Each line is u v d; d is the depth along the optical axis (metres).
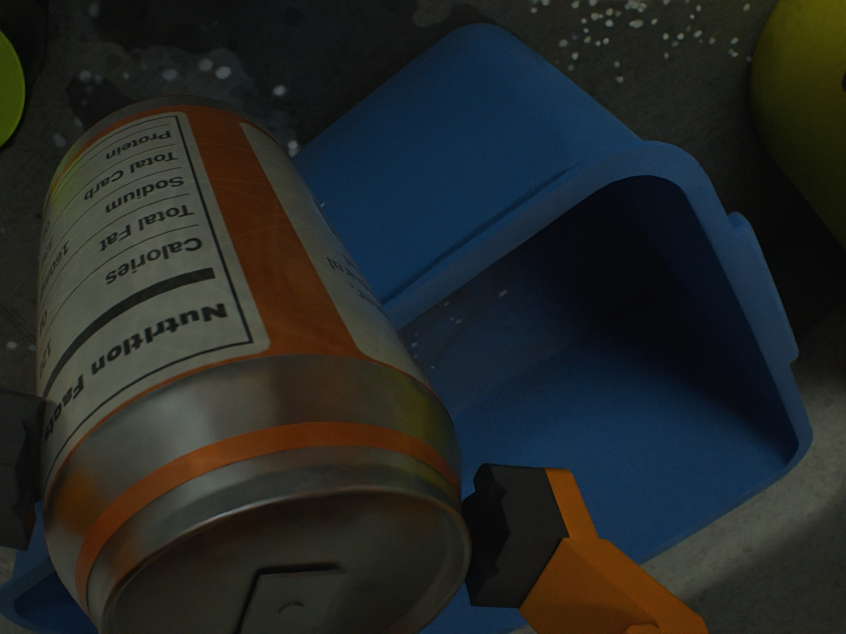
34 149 0.390
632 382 0.540
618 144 0.258
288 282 0.101
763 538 0.481
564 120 0.280
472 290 0.535
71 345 0.097
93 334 0.095
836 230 0.411
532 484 0.109
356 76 0.411
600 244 0.532
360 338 0.098
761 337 0.328
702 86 0.461
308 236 0.118
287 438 0.082
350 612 0.104
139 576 0.080
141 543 0.076
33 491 0.096
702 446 0.481
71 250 0.115
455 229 0.281
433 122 0.344
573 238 0.522
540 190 0.262
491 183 0.284
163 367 0.085
